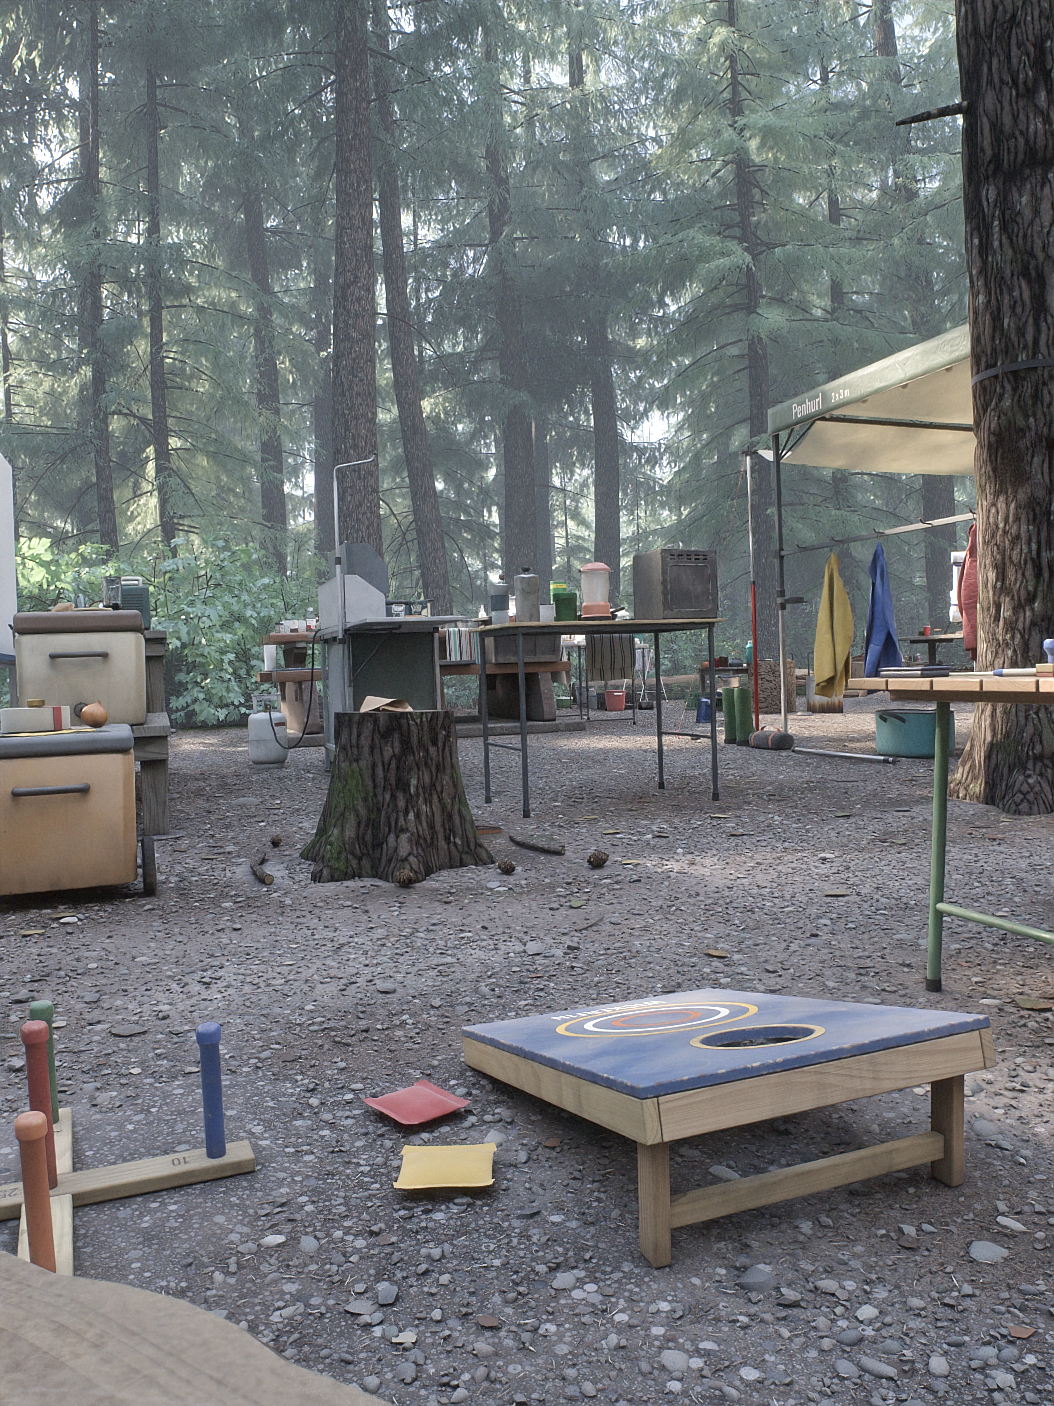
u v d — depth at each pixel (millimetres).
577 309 21845
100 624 3514
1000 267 3582
